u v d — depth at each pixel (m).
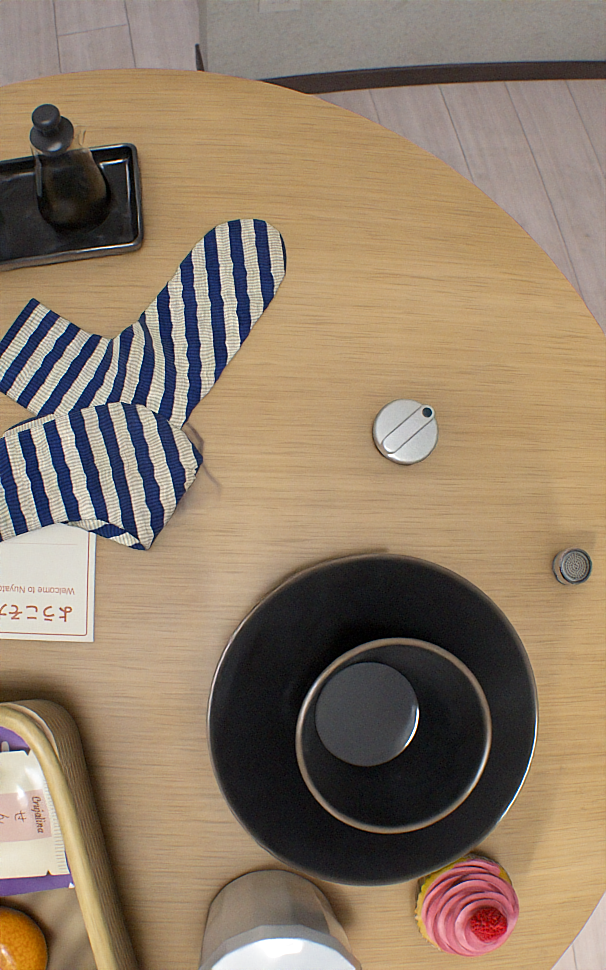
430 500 0.475
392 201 0.508
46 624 0.440
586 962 1.109
